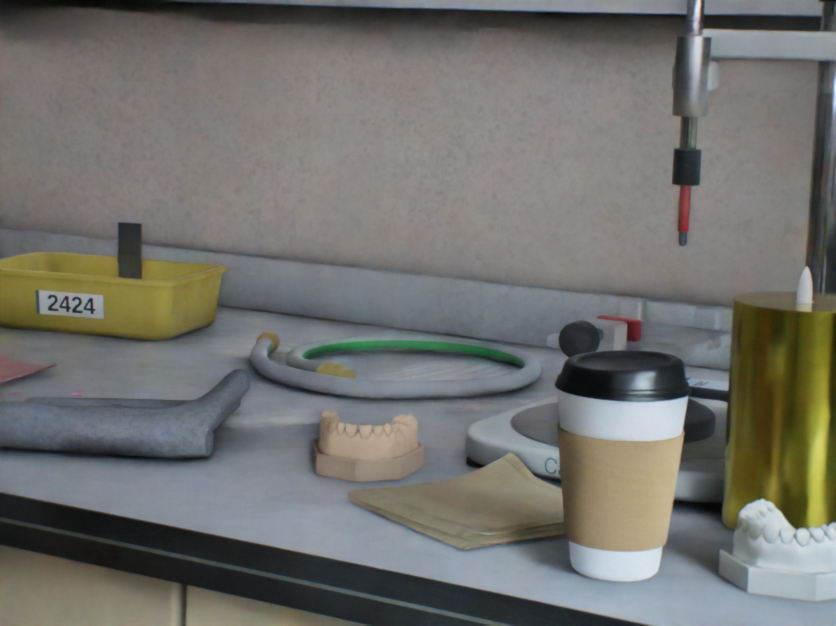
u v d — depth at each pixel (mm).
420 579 950
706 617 903
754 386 1035
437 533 1022
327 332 1670
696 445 1159
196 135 1816
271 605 1026
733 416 1052
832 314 1016
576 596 928
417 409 1355
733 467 1053
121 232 1712
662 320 1564
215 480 1134
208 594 1048
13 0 1915
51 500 1079
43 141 1915
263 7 1760
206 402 1193
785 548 938
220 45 1790
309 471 1162
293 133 1758
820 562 940
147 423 1171
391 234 1714
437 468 1180
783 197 1520
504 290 1638
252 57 1772
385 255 1720
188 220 1832
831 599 939
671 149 1565
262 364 1443
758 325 1029
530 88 1626
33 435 1180
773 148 1520
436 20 1666
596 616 901
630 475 936
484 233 1664
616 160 1591
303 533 1024
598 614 901
